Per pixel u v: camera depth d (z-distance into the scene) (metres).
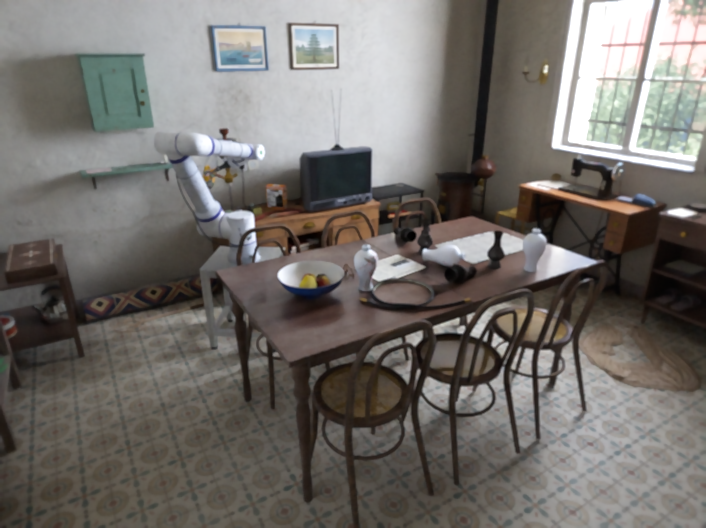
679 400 2.591
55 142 3.092
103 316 3.403
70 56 2.982
